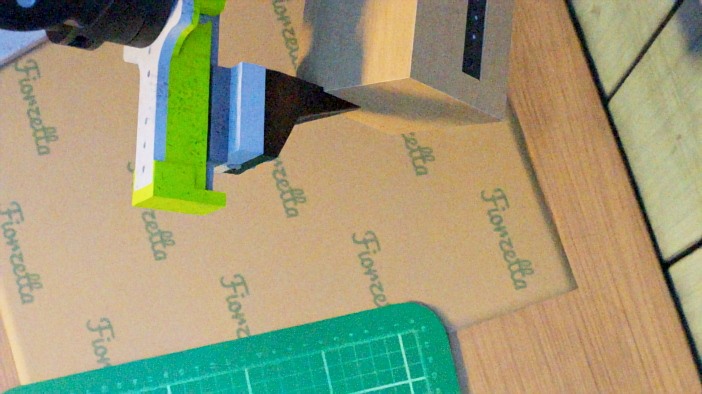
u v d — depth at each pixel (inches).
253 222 29.91
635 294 29.75
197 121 18.61
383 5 19.47
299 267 29.66
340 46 19.97
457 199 30.20
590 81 31.11
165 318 29.25
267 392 28.77
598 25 30.21
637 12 27.32
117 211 29.87
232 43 31.06
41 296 29.29
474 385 29.08
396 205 30.12
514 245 29.94
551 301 29.64
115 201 29.94
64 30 18.00
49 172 30.07
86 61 30.83
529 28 31.42
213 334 29.19
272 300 29.44
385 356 29.07
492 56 20.44
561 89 31.03
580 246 30.01
